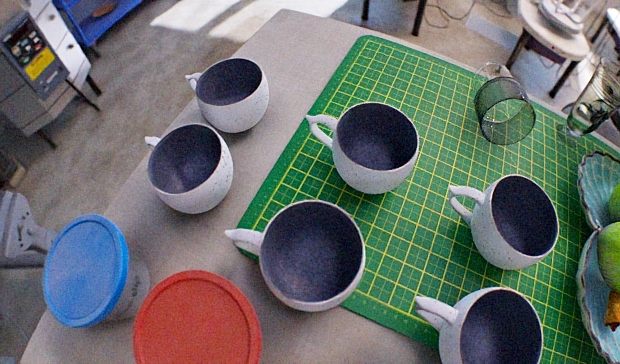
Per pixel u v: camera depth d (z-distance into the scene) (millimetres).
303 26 537
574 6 1221
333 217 295
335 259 311
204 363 208
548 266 299
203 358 210
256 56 497
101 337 285
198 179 372
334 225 305
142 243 342
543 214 276
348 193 360
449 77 455
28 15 920
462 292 296
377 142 373
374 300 300
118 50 2010
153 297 232
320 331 290
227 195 369
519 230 308
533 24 1329
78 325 217
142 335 217
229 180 330
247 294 311
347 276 292
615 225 235
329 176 373
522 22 1390
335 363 274
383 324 287
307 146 395
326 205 275
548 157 375
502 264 265
